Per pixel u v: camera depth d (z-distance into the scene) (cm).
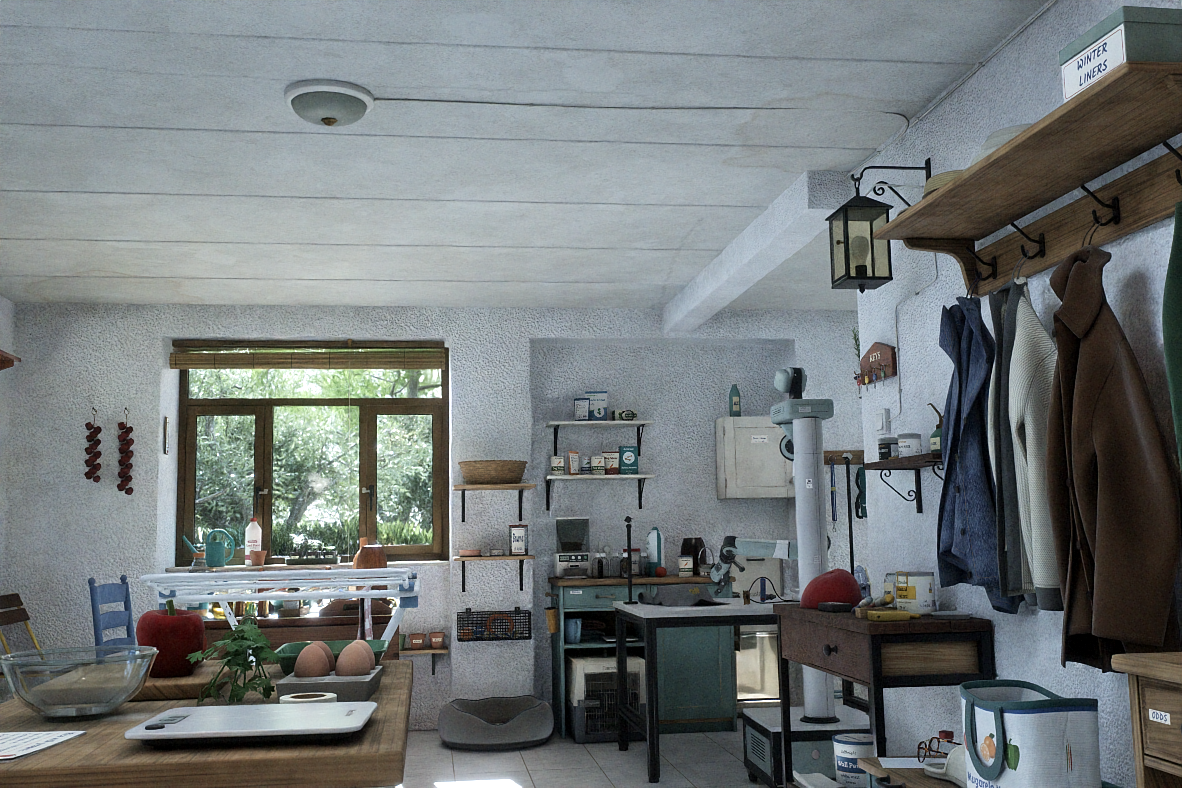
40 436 614.6
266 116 353.9
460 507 639.7
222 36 296.2
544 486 670.9
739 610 511.7
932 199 279.7
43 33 292.6
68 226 473.5
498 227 486.1
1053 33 284.0
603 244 518.1
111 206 446.3
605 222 481.3
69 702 144.8
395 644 443.3
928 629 310.1
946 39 307.4
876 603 329.6
